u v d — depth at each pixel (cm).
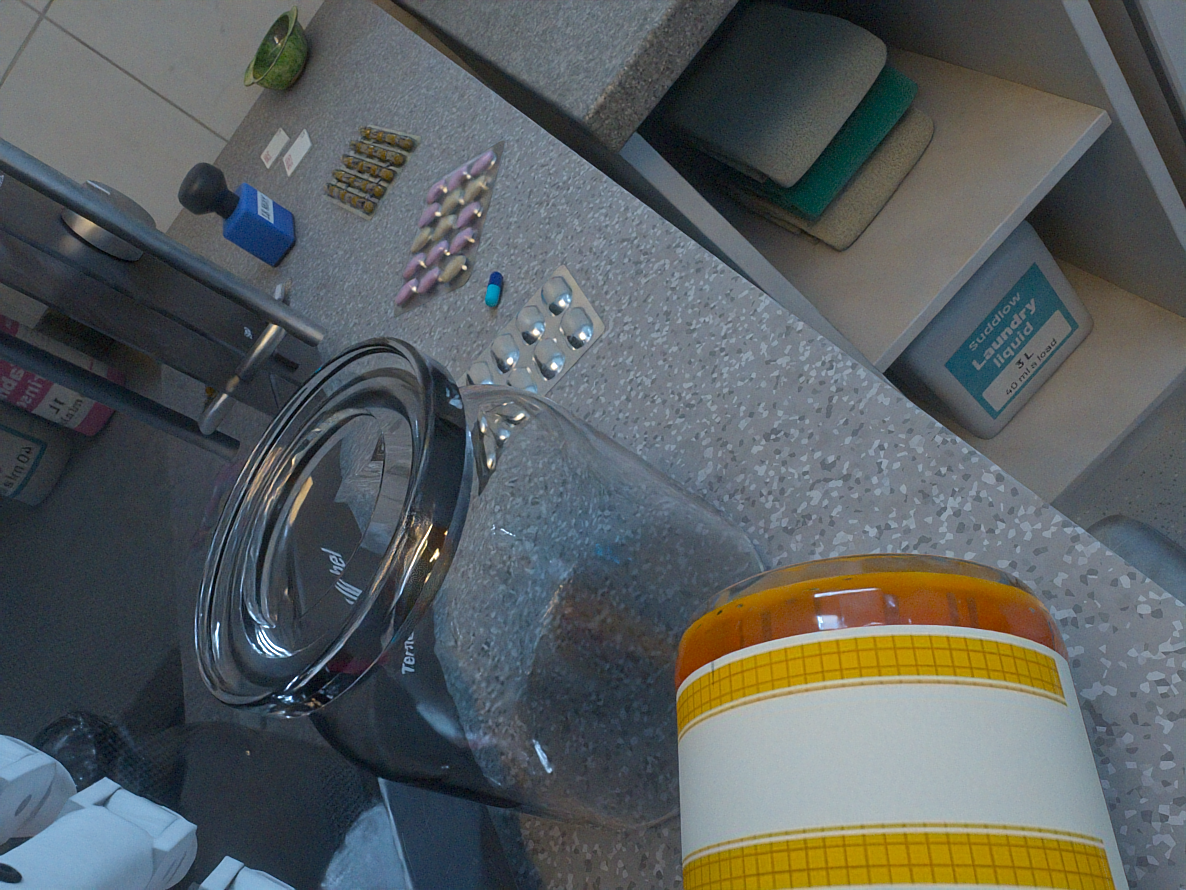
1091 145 84.0
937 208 84.4
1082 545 23.4
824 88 80.7
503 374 45.5
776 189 86.5
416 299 55.8
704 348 36.3
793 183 82.8
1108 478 112.4
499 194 54.1
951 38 86.2
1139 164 80.5
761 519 30.8
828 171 84.3
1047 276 100.6
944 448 27.2
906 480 27.7
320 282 68.3
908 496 27.4
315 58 96.2
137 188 108.3
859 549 27.8
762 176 86.2
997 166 81.7
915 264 83.5
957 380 103.3
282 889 12.2
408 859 27.0
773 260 96.5
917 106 91.4
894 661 17.2
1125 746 21.0
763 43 88.1
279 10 104.2
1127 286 107.8
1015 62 81.1
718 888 17.3
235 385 45.6
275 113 98.2
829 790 16.4
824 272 90.8
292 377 51.8
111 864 10.5
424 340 53.0
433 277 54.4
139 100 103.6
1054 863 15.5
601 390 39.7
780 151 81.8
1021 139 81.1
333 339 62.1
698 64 122.1
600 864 29.5
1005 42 79.3
